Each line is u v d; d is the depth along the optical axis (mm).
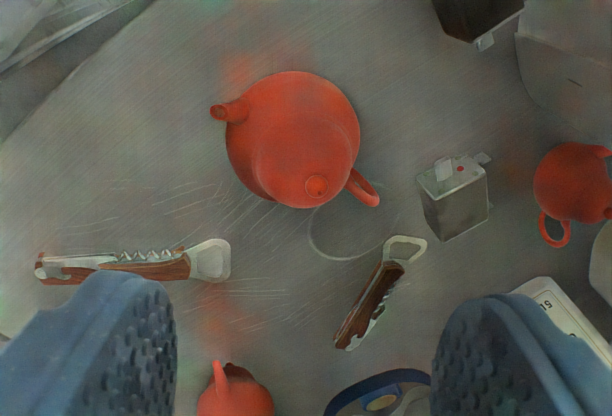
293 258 288
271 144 162
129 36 173
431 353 449
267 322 326
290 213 263
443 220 261
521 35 215
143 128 203
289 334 345
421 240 300
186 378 352
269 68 202
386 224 292
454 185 249
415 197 283
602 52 160
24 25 180
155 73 187
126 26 170
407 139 251
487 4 175
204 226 251
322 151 159
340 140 165
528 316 51
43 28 287
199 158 222
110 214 228
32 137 186
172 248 255
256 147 169
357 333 342
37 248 227
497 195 307
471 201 258
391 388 452
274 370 378
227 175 234
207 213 246
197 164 224
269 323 328
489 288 394
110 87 184
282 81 172
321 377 411
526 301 55
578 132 291
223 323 314
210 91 201
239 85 203
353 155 191
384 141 247
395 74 221
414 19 203
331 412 437
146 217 236
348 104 182
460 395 59
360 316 328
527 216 337
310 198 169
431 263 336
